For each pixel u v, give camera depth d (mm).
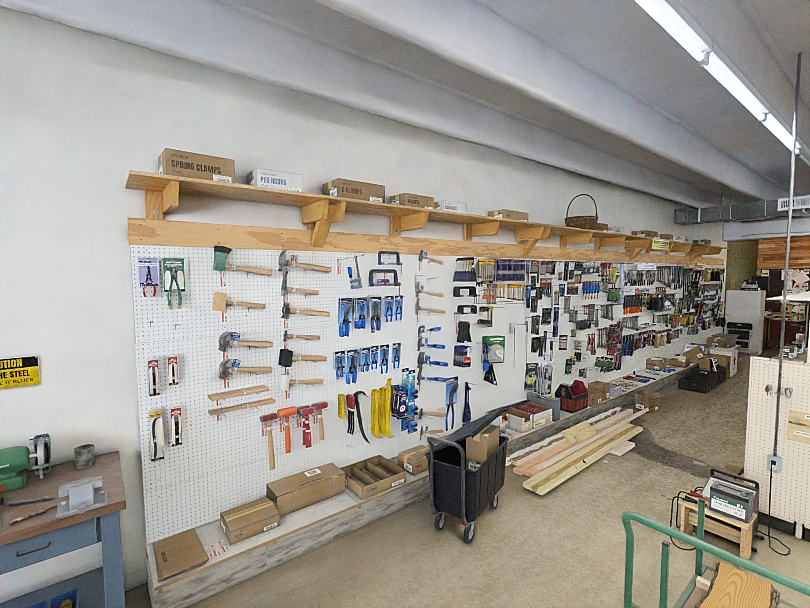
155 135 2328
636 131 3357
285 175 2566
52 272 2083
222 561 2232
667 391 6284
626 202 6050
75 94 2101
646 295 6556
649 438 4489
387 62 2696
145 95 2288
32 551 1598
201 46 2069
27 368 2037
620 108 3143
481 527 2926
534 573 2470
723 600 1894
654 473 3699
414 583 2398
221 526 2514
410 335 3523
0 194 1950
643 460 3959
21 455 1892
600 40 2463
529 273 4553
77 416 2176
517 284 4410
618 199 5887
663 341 6918
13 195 1978
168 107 2360
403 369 3434
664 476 3643
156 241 2299
